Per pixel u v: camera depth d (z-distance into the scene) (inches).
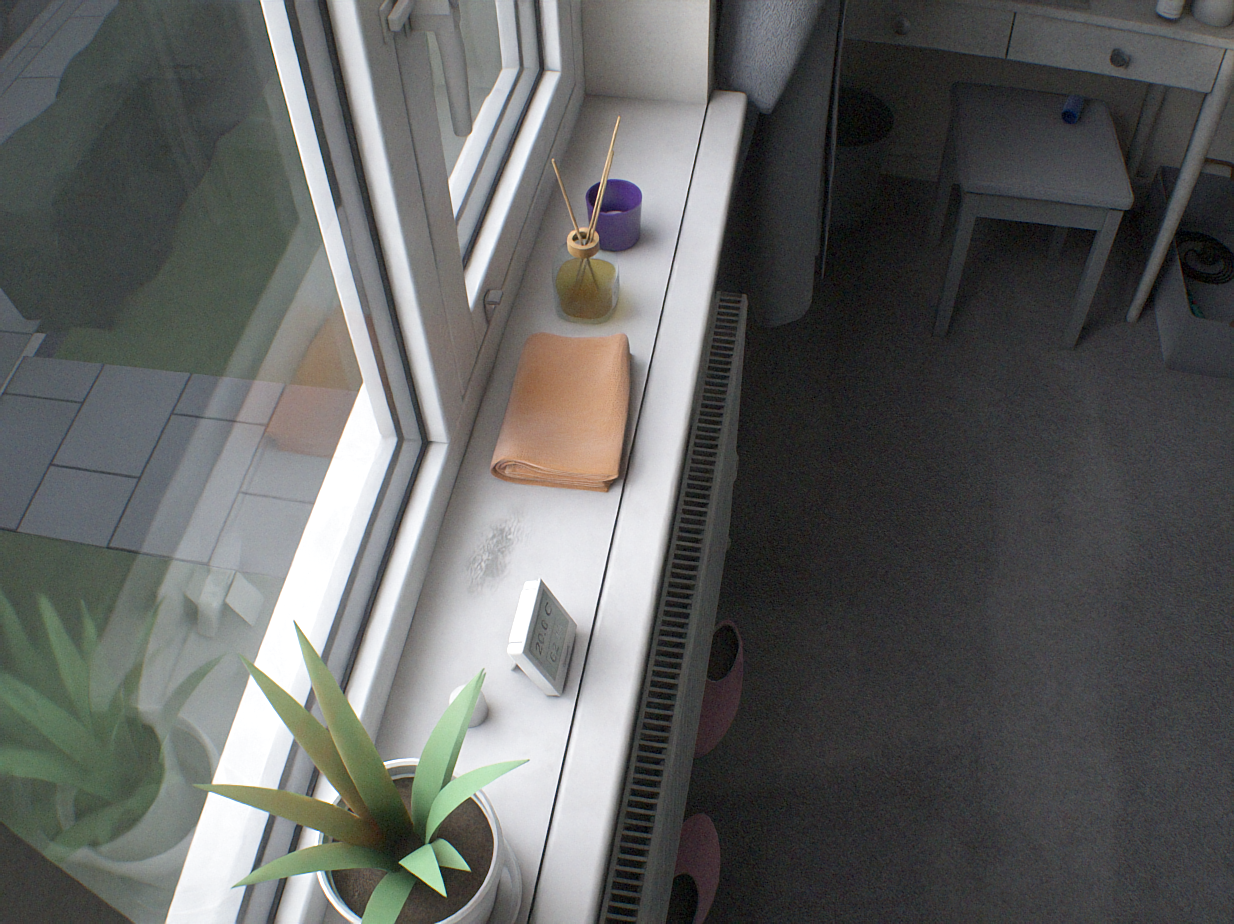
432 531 41.11
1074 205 83.56
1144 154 101.82
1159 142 100.35
